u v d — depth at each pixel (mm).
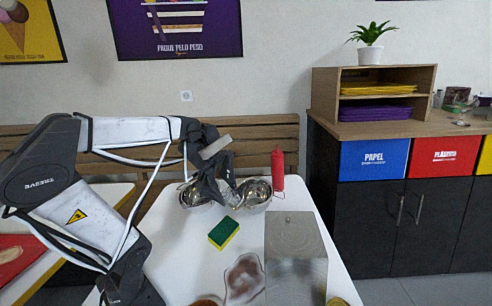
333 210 821
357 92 818
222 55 1070
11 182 206
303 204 601
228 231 487
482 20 1084
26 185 216
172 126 396
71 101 1116
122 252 326
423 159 761
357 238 844
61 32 1024
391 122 834
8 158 246
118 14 1008
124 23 1020
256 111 1170
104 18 1015
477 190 803
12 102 1106
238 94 1140
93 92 1108
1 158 1101
